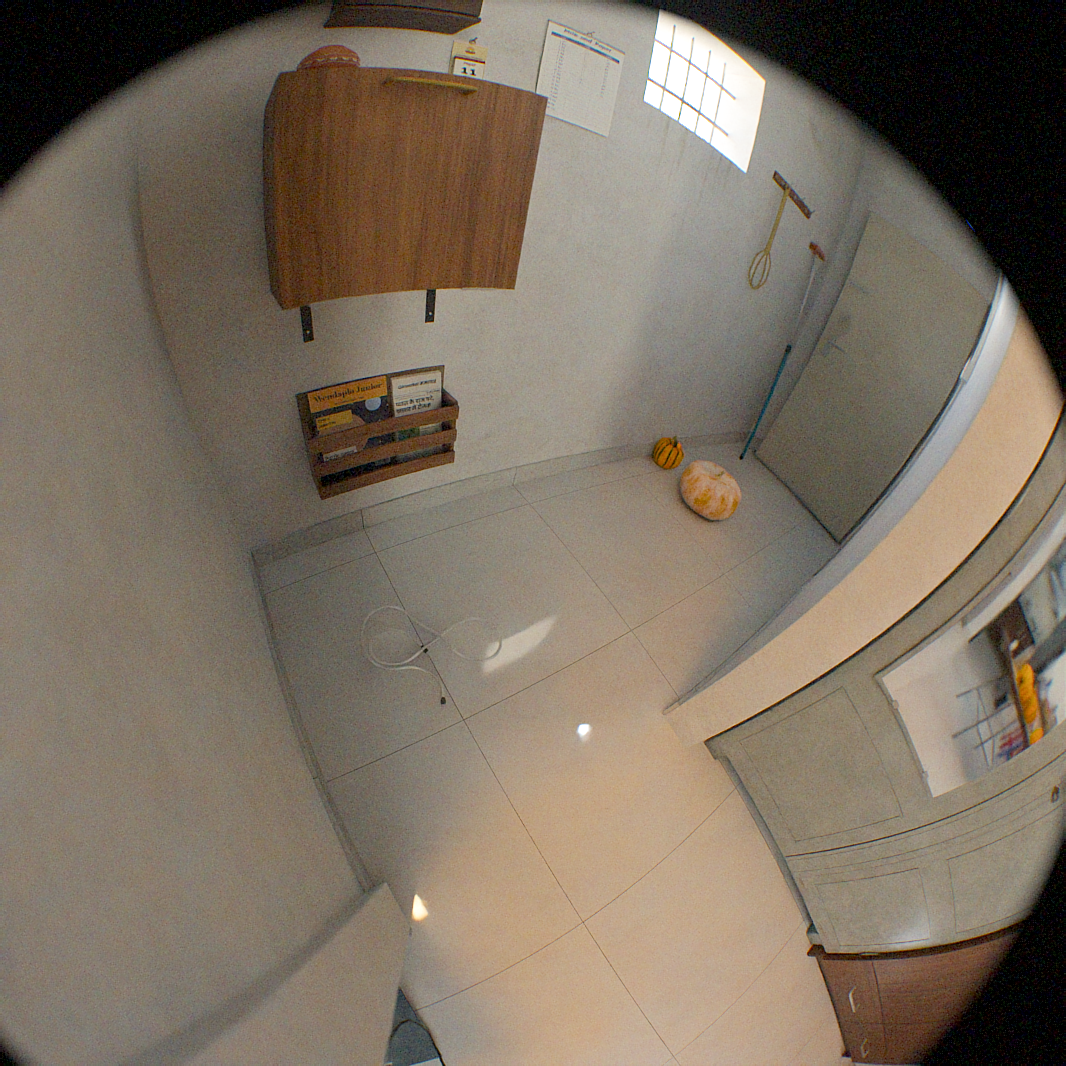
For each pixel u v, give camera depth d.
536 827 0.839
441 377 0.933
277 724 0.684
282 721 0.737
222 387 0.659
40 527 0.142
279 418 0.807
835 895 0.523
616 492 1.520
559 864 0.793
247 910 0.233
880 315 0.736
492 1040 0.535
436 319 0.783
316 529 1.155
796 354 1.458
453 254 0.477
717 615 1.236
